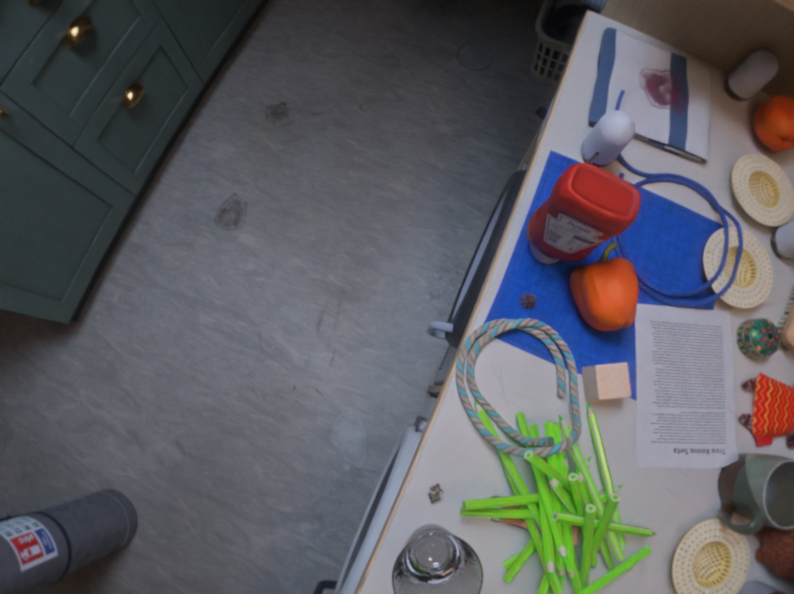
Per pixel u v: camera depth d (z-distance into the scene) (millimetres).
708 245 529
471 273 1181
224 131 1588
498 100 1611
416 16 1694
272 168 1555
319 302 1457
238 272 1478
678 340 525
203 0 1314
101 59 1062
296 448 1363
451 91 1618
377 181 1543
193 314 1450
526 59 1651
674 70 597
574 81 602
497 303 536
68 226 1200
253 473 1347
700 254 548
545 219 452
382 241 1498
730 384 514
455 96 1614
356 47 1662
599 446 490
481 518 487
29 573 844
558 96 598
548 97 1615
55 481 1335
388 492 742
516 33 1678
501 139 1577
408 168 1553
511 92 1619
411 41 1667
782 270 545
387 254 1489
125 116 1238
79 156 1129
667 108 567
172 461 1353
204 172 1555
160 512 1320
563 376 509
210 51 1463
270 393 1398
